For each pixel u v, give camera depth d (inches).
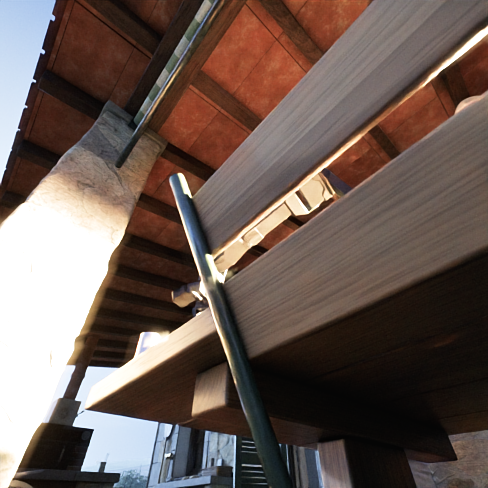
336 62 8.82
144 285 141.16
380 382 18.31
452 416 25.03
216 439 165.36
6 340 29.64
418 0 7.41
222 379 14.62
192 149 85.09
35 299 33.26
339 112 8.64
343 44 8.70
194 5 51.47
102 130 56.65
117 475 138.59
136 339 194.49
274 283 9.79
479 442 83.83
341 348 14.48
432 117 88.48
